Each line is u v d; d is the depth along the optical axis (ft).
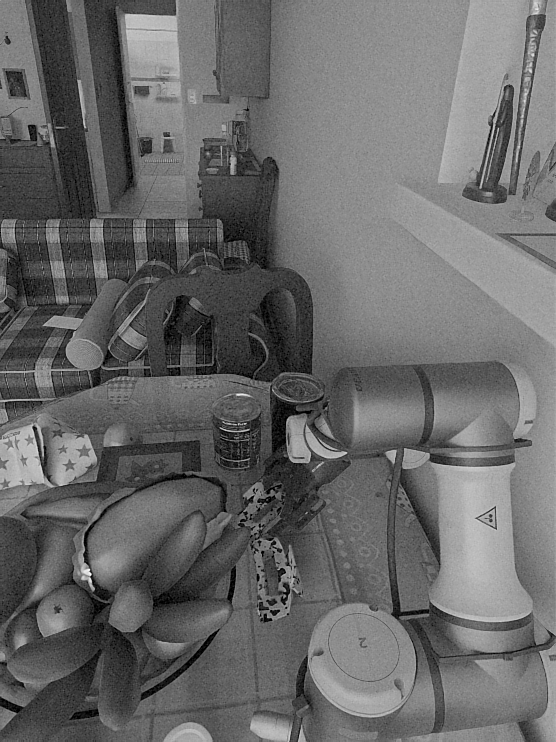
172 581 1.593
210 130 14.394
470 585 1.464
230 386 3.856
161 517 1.759
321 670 1.355
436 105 2.612
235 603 2.282
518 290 1.580
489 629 1.412
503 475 1.469
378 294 3.622
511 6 2.274
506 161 2.613
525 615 1.433
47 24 11.253
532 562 1.935
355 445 1.449
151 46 30.123
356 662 1.370
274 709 1.906
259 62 9.106
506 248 1.642
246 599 2.301
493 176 2.219
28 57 13.060
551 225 1.904
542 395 1.843
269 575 2.415
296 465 2.603
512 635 1.411
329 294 5.135
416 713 1.370
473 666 1.415
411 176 2.964
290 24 6.897
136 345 6.003
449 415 1.435
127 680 1.344
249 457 2.977
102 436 3.289
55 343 6.598
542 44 2.364
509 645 1.409
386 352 3.495
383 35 3.347
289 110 7.217
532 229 1.844
